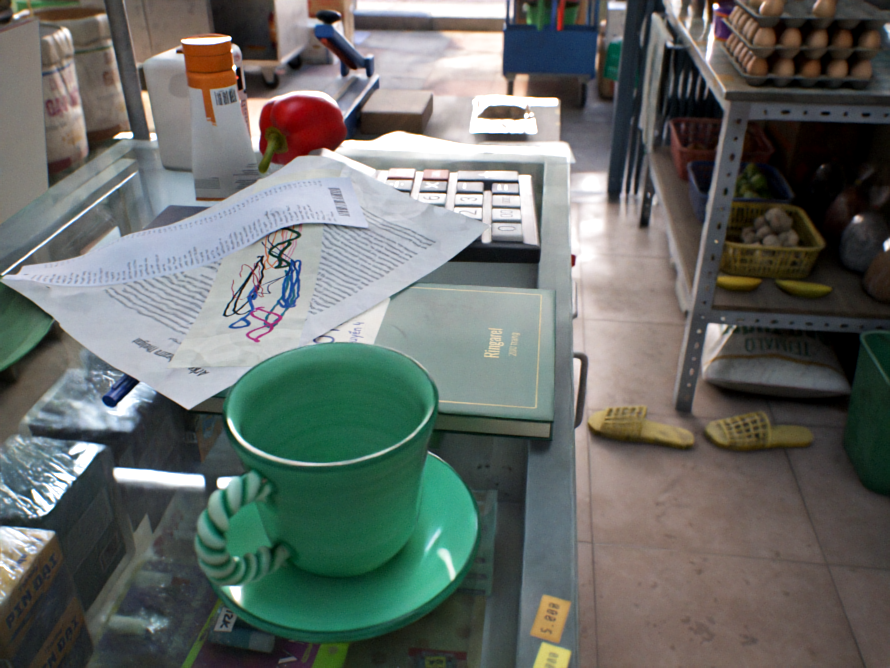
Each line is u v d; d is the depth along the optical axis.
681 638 1.416
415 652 0.886
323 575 0.330
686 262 2.015
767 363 1.973
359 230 0.606
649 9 2.833
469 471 1.081
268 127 0.769
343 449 0.376
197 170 0.709
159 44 4.536
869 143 2.307
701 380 2.098
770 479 1.770
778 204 2.103
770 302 1.838
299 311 0.521
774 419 1.955
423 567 0.343
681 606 1.475
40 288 0.538
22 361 2.187
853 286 1.903
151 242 0.607
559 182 0.786
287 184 0.643
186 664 0.603
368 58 1.530
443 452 1.069
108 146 2.800
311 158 0.702
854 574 1.538
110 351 0.489
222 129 0.676
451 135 1.410
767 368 1.970
